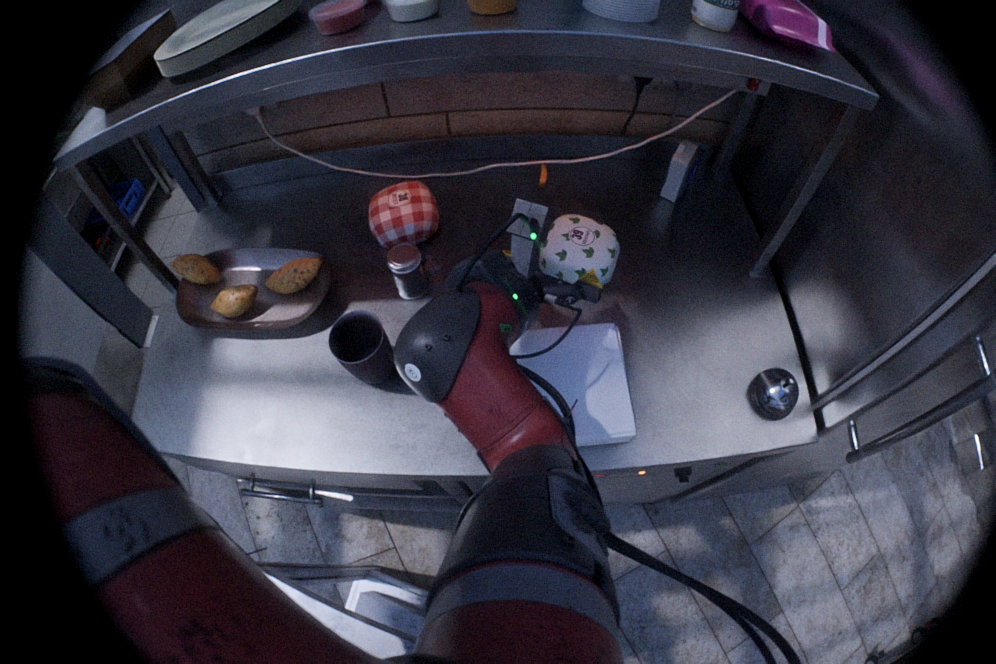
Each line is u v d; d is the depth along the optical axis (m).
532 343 0.642
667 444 0.615
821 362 0.628
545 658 0.113
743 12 0.412
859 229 0.509
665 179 0.864
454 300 0.432
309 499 0.659
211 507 1.342
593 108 0.831
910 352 0.417
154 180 1.953
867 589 1.182
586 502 0.239
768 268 0.766
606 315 0.712
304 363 0.667
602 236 0.703
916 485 1.367
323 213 0.816
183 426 0.604
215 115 0.462
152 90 0.377
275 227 0.802
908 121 0.360
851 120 0.433
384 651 0.559
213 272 0.714
